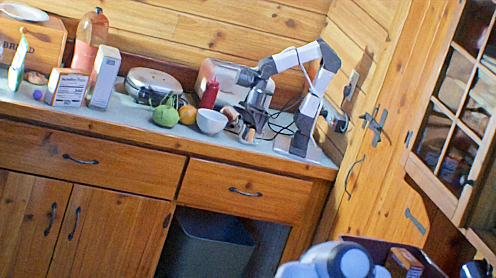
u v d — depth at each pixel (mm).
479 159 4044
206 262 5797
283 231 5870
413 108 5185
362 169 5476
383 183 5290
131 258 5619
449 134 4238
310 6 6100
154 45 5984
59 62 5630
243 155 5562
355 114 5677
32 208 5432
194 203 5600
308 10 6107
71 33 5872
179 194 5569
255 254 6099
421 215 4974
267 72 5586
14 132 5301
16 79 5351
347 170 5597
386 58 5470
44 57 5610
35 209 5437
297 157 5662
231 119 5744
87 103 5478
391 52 5440
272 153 5636
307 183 5696
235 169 5592
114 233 5559
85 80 5397
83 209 5488
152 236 5607
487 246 3959
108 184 5476
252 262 6112
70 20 5850
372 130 5344
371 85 5546
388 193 5237
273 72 5595
